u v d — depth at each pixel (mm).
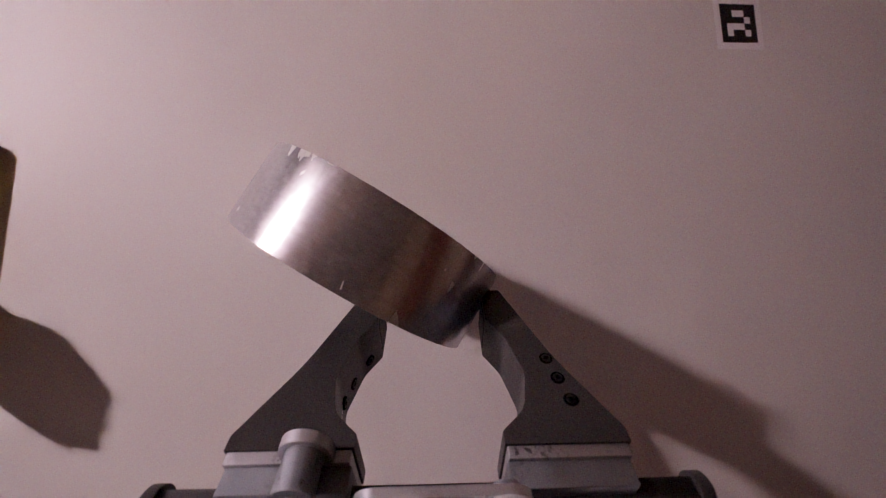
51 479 236
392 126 275
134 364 245
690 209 303
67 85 248
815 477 306
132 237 249
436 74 282
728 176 310
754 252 309
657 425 291
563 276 287
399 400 266
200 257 254
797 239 315
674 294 298
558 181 290
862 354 318
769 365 306
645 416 290
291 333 259
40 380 238
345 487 110
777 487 301
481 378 275
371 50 276
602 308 289
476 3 288
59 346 240
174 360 248
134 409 244
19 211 241
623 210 296
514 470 114
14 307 238
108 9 254
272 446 117
